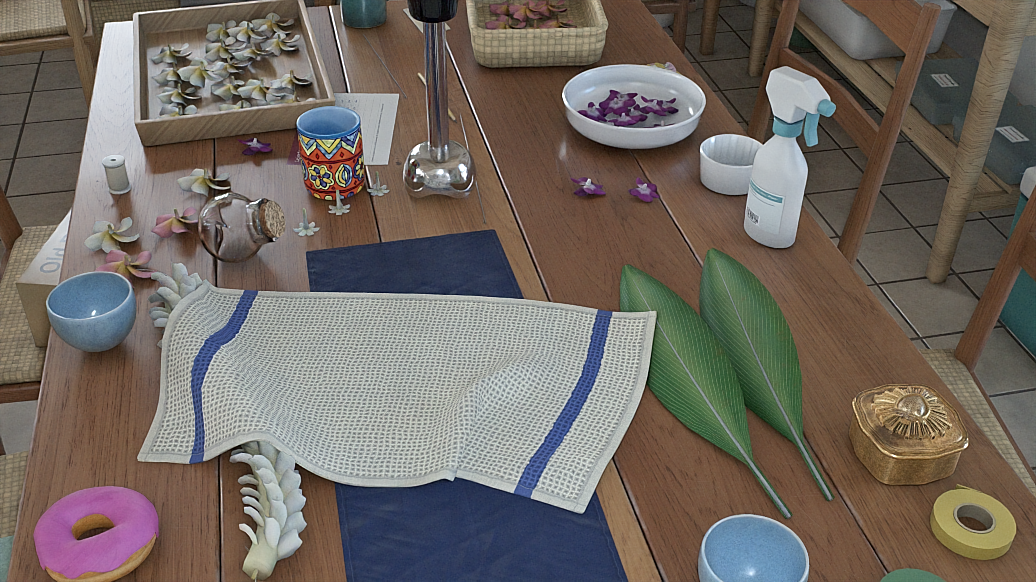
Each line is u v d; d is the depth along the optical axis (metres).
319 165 1.433
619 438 1.114
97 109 1.664
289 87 1.682
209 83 1.720
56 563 0.946
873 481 1.074
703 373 1.169
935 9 1.619
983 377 2.343
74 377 1.183
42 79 3.408
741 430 1.105
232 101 1.673
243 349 1.204
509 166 1.543
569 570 0.984
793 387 1.142
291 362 1.202
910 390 1.092
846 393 1.175
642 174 1.529
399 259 1.360
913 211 2.858
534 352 1.214
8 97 3.312
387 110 1.670
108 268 1.320
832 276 1.343
